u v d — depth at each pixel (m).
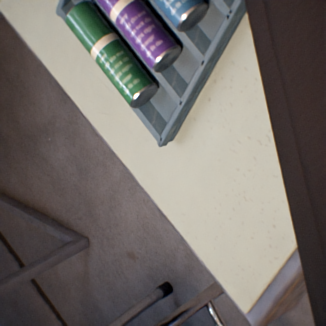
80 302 2.209
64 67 0.446
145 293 1.967
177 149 0.401
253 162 0.367
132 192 1.861
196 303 1.417
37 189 2.163
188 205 0.411
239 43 0.348
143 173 0.428
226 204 0.390
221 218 0.396
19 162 2.181
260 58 0.053
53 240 2.197
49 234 2.202
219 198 0.392
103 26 0.390
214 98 0.370
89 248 2.080
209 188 0.394
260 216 0.376
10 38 1.999
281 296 0.391
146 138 0.416
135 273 1.968
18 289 2.449
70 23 0.395
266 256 0.382
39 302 2.381
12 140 2.167
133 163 0.431
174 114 0.379
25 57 1.982
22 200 2.242
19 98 2.068
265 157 0.360
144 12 0.365
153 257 1.891
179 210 0.417
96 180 1.949
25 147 2.132
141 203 1.851
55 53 0.447
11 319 2.556
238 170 0.375
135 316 1.808
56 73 0.453
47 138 2.040
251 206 0.378
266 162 0.361
